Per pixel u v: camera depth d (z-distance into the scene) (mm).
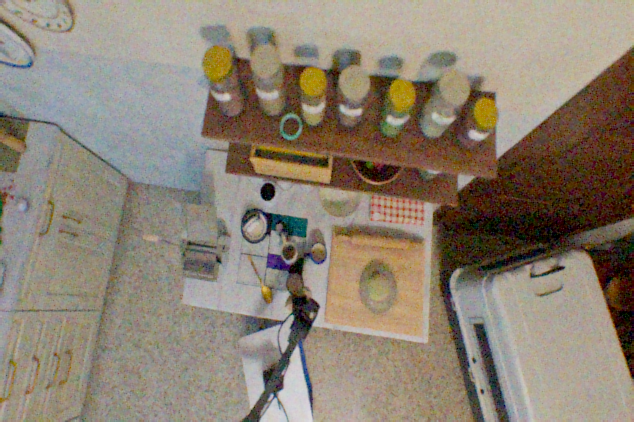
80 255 2136
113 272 2553
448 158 1025
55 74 1357
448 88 871
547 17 793
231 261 1696
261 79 895
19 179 1750
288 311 1647
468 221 2363
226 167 1335
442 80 875
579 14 772
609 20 773
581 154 1336
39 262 1820
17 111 1751
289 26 945
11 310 1643
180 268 1570
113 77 1317
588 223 2031
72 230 2045
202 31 1012
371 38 941
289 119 1055
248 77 1084
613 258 2139
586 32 813
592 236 2249
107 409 2370
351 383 2386
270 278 1677
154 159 2129
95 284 2310
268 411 1725
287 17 916
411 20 863
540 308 1648
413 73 1047
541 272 1699
